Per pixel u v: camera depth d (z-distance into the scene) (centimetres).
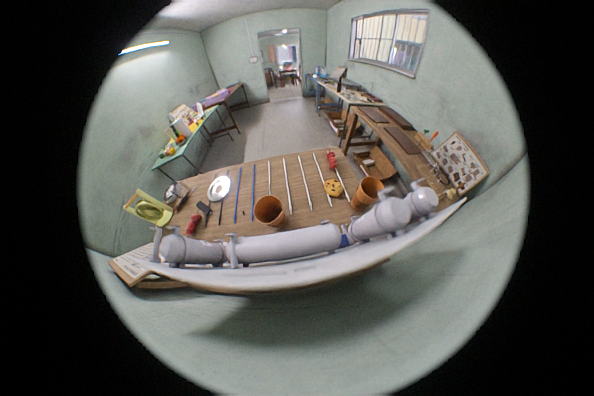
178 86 96.5
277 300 28.4
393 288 18.0
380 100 117.3
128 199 42.6
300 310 20.6
